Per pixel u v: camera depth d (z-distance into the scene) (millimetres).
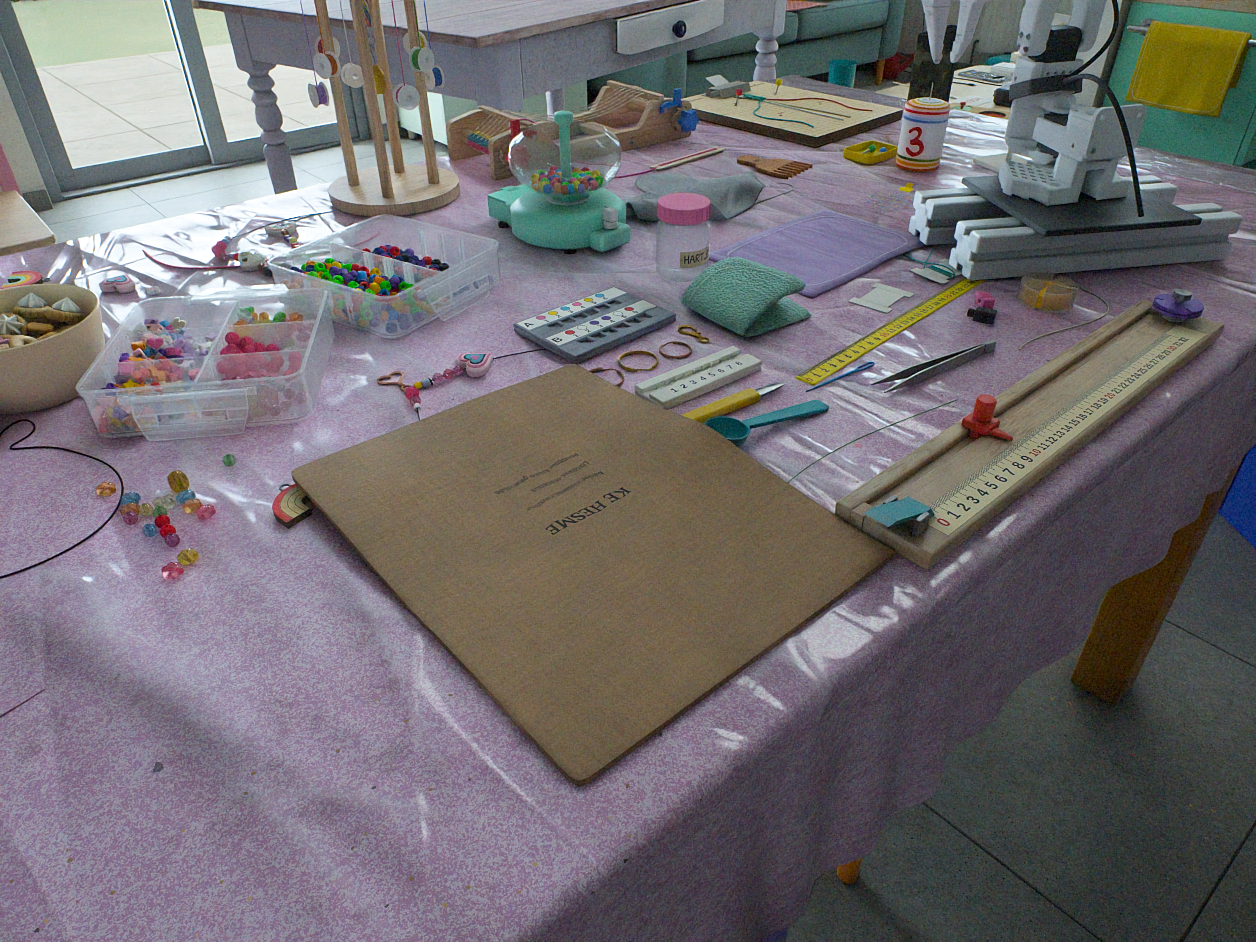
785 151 1100
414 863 333
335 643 425
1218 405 691
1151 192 841
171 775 365
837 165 1051
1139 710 1323
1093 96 2259
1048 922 1064
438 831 343
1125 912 1073
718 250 827
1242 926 1059
